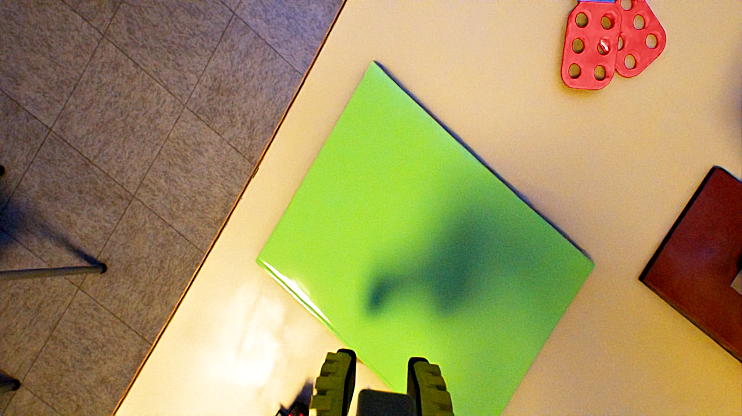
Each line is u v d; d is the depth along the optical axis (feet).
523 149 0.972
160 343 0.993
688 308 0.946
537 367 0.988
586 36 0.936
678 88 0.966
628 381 0.987
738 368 0.984
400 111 0.938
